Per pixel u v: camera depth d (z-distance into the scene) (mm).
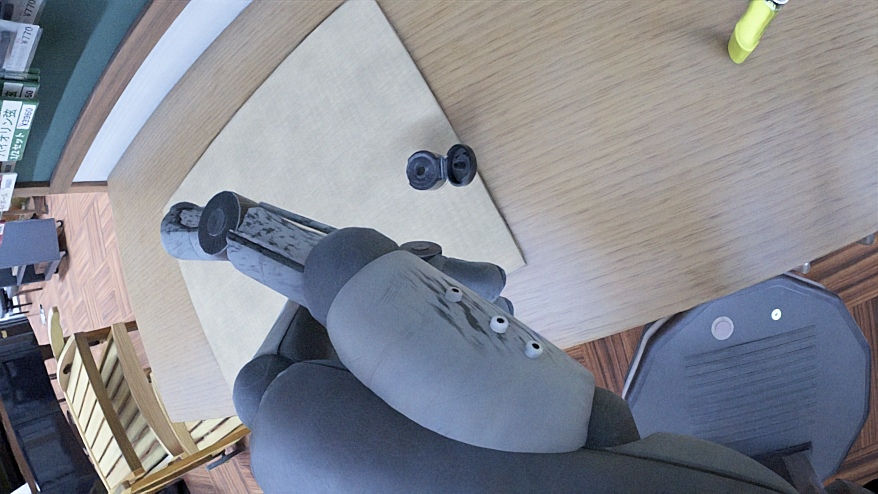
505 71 310
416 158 321
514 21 301
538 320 321
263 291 440
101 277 2411
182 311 533
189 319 526
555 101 297
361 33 354
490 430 54
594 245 298
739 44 208
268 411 66
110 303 2372
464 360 59
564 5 283
